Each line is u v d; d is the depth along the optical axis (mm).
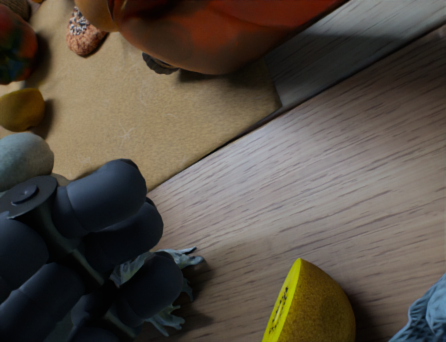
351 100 194
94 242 76
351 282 173
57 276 72
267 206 209
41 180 68
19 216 60
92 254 76
